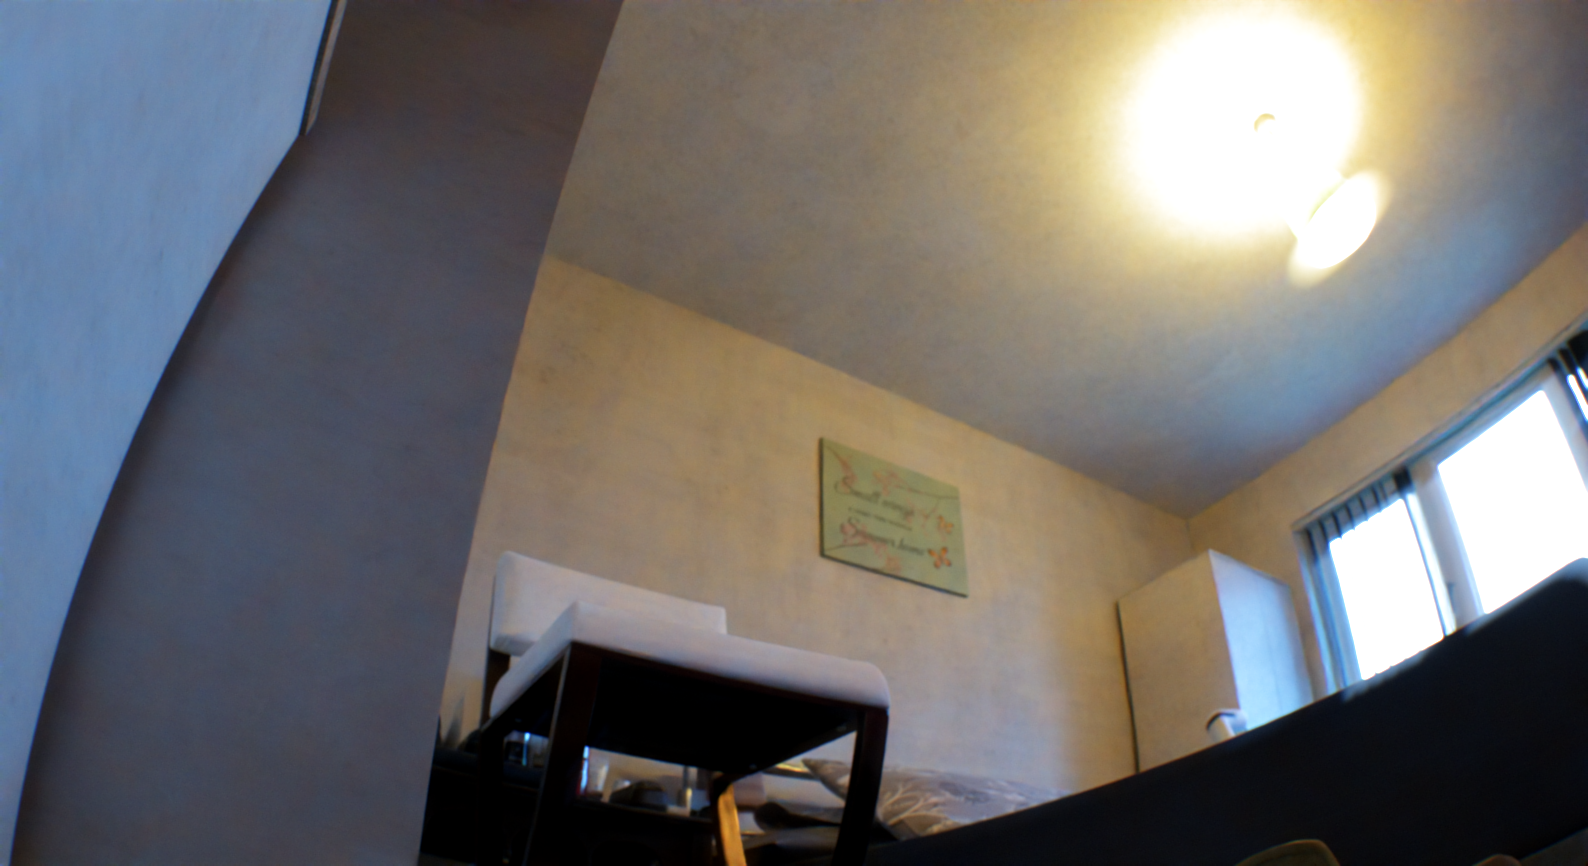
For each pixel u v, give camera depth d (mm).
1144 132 2300
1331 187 1822
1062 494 3613
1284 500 3550
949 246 2742
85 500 356
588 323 2780
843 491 2927
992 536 3227
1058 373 3217
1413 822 565
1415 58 1866
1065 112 2283
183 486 451
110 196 280
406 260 627
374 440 540
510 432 2423
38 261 230
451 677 1967
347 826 404
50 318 256
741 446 2831
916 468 3206
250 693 414
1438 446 2896
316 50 534
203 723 389
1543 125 1879
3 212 190
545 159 762
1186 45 2036
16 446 250
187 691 393
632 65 2255
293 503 487
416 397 573
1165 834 856
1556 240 2269
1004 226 2655
